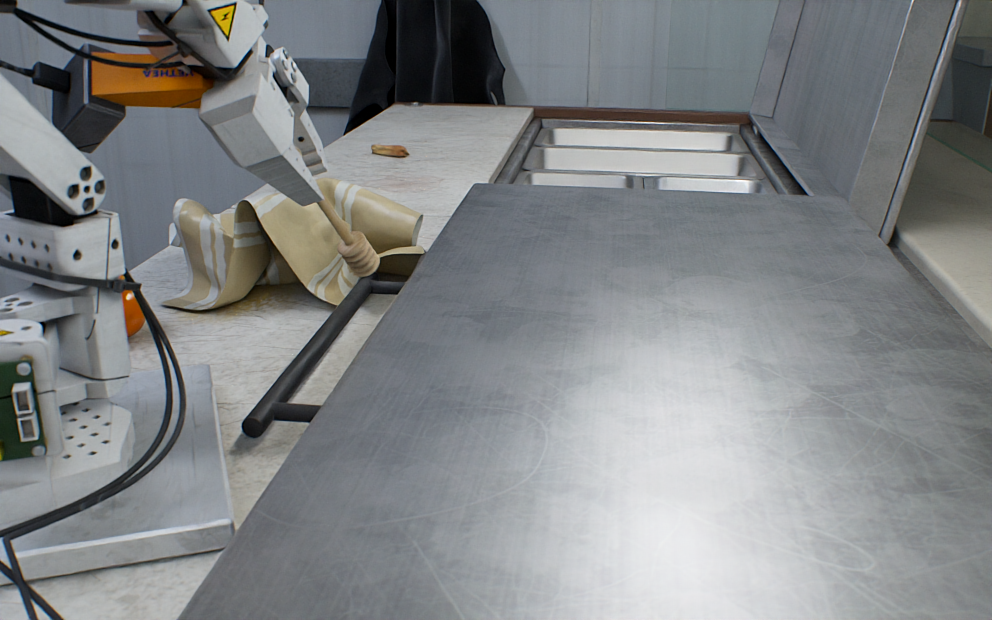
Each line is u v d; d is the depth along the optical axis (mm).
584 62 1890
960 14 809
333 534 352
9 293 2255
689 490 382
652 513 366
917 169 1159
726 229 752
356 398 461
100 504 406
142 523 393
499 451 412
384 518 362
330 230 674
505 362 503
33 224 418
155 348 611
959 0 806
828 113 1178
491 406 454
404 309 578
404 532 353
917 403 457
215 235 684
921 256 824
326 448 414
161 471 433
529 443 419
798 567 333
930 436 425
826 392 469
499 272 646
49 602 367
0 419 369
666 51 1861
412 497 377
